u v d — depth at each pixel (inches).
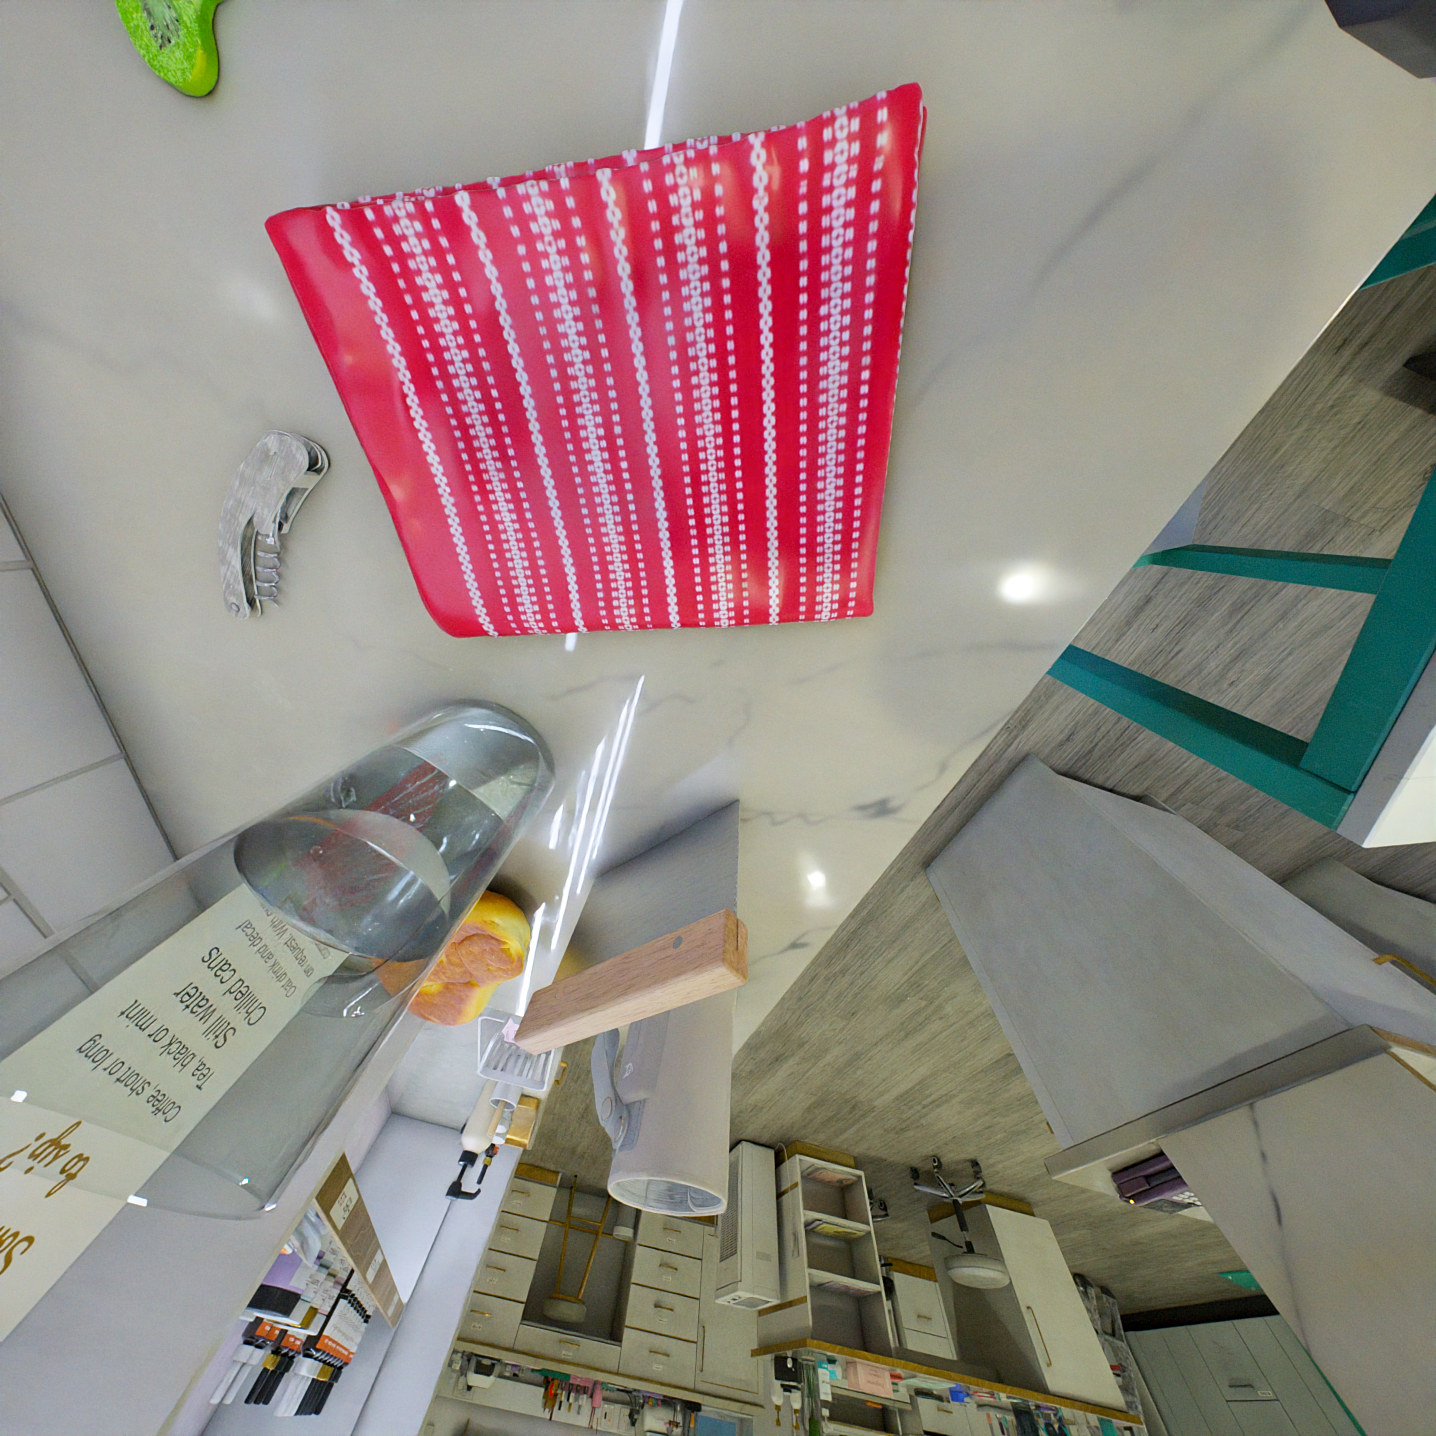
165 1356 9.69
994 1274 89.20
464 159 5.70
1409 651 9.04
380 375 6.48
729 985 6.74
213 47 5.40
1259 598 38.06
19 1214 8.18
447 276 5.83
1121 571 7.28
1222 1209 24.16
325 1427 29.02
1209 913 29.14
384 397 6.58
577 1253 139.18
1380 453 32.44
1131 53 4.76
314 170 5.90
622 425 6.64
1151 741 45.75
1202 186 5.17
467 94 5.42
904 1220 129.88
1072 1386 86.15
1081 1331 93.35
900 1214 127.61
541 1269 134.30
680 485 6.95
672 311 5.89
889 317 5.55
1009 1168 103.34
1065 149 5.14
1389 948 44.50
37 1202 8.39
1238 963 27.06
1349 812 10.56
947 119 5.12
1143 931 32.39
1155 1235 114.77
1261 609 38.47
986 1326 98.61
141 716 11.34
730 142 5.16
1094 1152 30.94
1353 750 10.29
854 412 6.11
